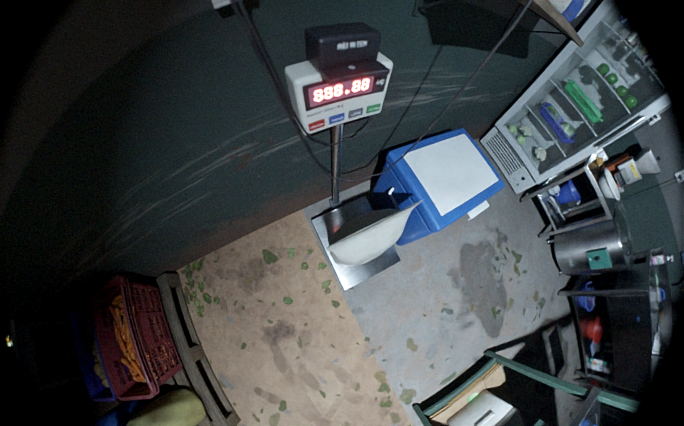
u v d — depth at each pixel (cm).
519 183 121.1
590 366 62.0
